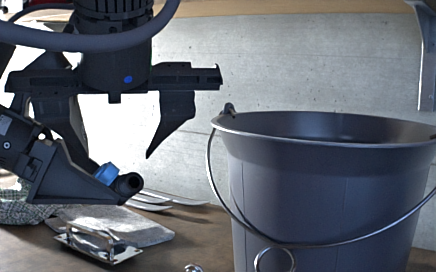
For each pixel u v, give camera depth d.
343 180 0.467
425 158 0.484
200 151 0.981
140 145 1.080
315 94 0.819
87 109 1.177
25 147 0.402
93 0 0.278
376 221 0.481
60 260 0.664
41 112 0.335
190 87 0.366
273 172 0.496
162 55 1.011
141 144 1.078
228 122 0.650
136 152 1.091
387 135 0.673
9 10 1.350
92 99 1.161
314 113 0.737
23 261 0.650
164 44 1.004
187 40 0.967
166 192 1.051
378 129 0.688
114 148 1.134
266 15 0.855
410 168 0.477
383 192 0.474
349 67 0.776
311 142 0.447
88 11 0.285
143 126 1.068
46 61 0.404
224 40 0.914
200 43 0.949
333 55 0.790
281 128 0.723
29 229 0.781
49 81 0.345
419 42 0.702
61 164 0.398
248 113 0.698
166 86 0.363
